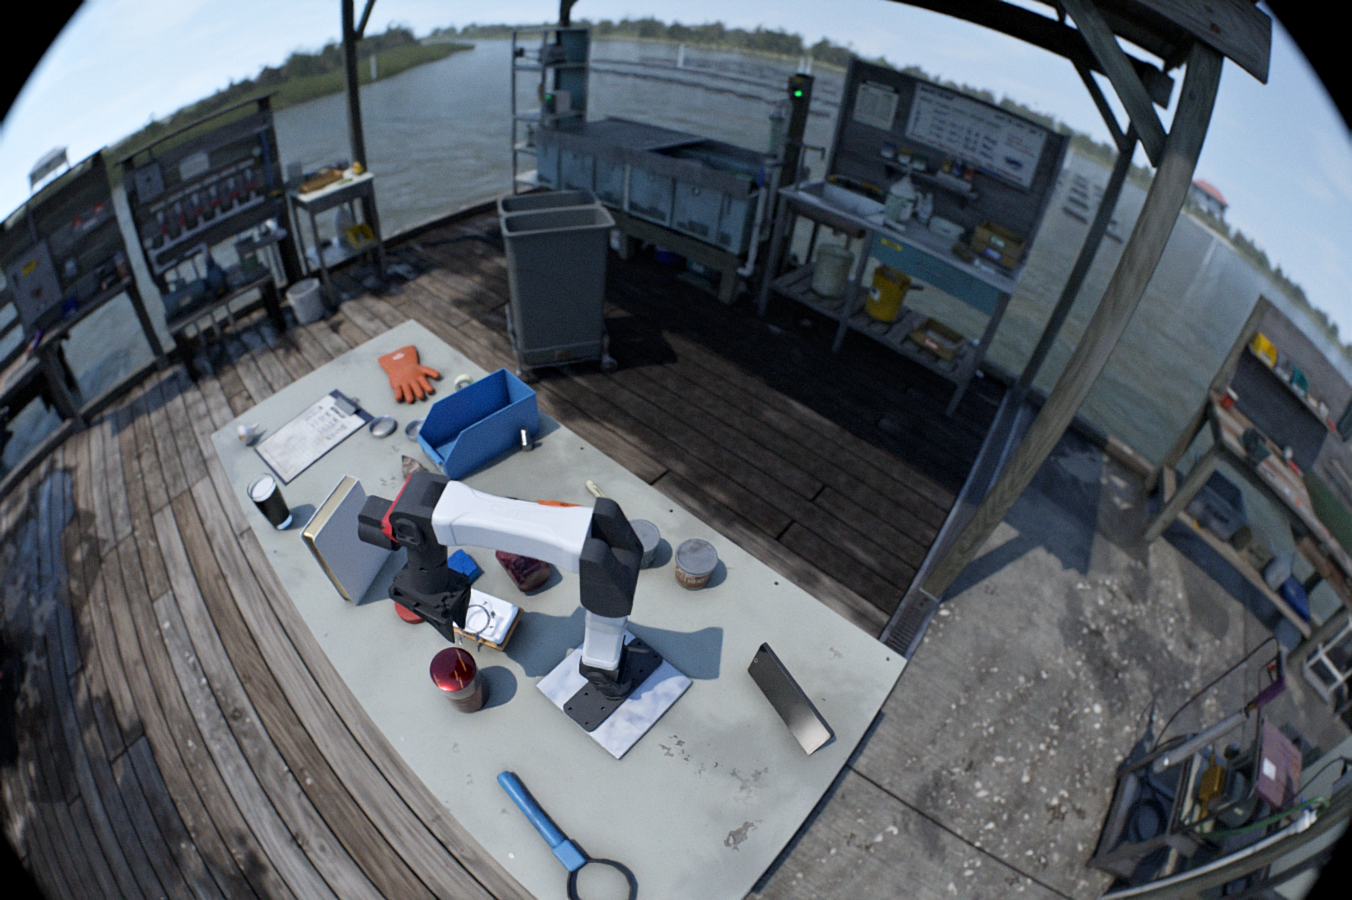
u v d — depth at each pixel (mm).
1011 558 2341
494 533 608
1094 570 2322
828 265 3132
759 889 1362
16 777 758
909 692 1863
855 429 2860
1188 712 1723
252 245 2694
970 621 2091
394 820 1377
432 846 1345
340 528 908
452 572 757
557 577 1112
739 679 994
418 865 1291
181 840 1069
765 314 3587
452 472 1236
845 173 3144
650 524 1134
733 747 901
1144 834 1285
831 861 1427
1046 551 2388
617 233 3984
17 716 976
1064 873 1305
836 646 1055
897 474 2656
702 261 3530
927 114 2549
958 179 2590
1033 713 1792
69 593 1549
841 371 3219
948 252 2581
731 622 1078
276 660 1667
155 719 1346
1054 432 1373
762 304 3507
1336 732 1335
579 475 1307
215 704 1479
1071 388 1271
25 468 1902
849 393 3074
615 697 919
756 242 3208
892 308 3084
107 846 877
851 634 1076
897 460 2728
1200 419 2317
